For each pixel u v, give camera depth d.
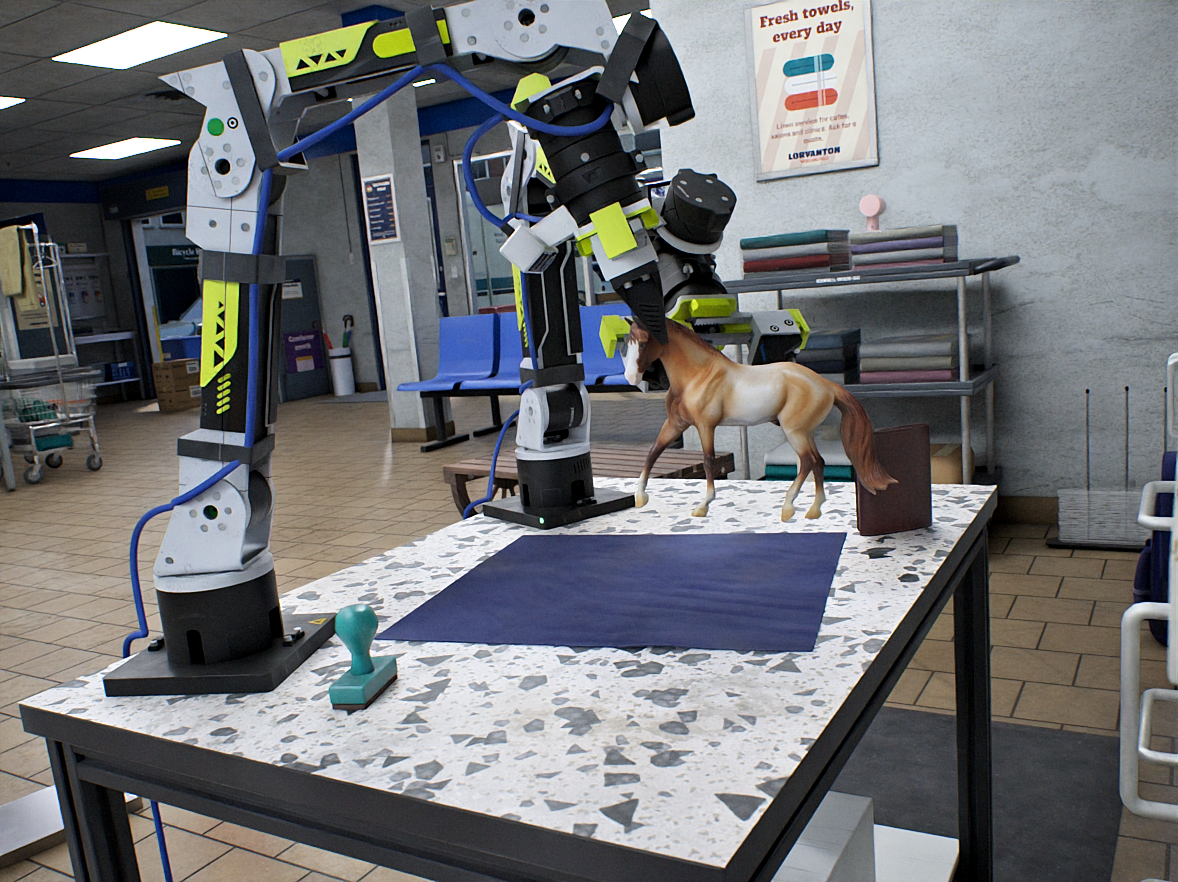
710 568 0.975
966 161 3.440
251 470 0.805
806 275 3.243
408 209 6.762
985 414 3.572
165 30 6.526
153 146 10.819
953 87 3.414
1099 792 1.785
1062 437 3.458
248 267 0.744
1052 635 2.544
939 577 0.919
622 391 5.877
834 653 0.740
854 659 0.726
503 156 9.866
